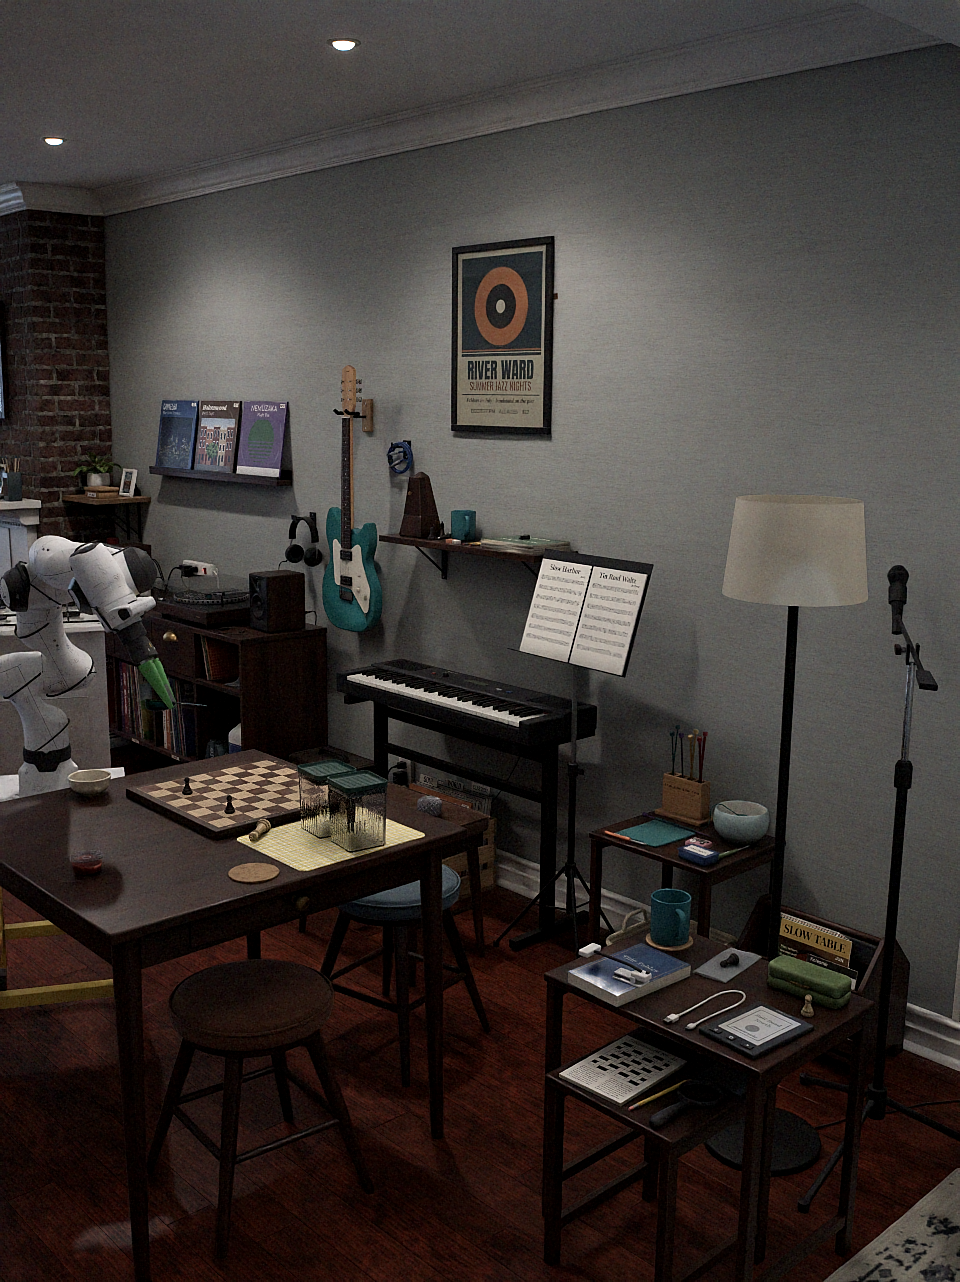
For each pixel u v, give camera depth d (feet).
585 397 12.791
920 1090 10.196
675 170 11.634
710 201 11.396
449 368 14.224
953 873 10.447
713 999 7.909
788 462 11.141
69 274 19.413
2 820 9.126
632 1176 8.569
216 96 13.136
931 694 10.404
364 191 14.936
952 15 8.113
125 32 10.769
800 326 10.882
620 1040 8.260
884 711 10.743
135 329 19.323
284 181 16.073
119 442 20.126
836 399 10.715
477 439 14.030
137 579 8.727
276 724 16.023
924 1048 10.753
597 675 13.138
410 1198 8.779
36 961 12.405
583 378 12.779
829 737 11.175
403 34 10.835
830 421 10.784
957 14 8.088
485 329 13.684
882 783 10.840
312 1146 9.386
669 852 11.137
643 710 12.734
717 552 11.827
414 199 14.309
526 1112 9.871
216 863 8.343
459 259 13.848
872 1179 9.011
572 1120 9.764
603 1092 7.632
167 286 18.481
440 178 13.953
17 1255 8.103
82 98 13.202
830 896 11.365
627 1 9.853
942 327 9.943
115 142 15.549
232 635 15.731
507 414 13.597
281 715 16.056
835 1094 10.141
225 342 17.520
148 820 9.170
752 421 11.364
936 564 10.232
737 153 11.123
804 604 8.218
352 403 15.052
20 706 10.436
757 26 10.460
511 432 13.541
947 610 10.211
